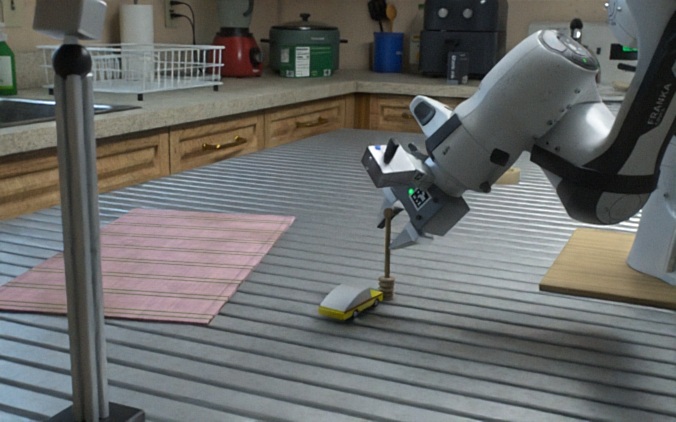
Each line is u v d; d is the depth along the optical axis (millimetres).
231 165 1857
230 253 1146
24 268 1073
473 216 1411
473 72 2974
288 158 1962
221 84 2594
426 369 795
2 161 1472
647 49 773
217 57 2880
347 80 2878
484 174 881
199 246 1178
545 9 3179
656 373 788
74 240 616
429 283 1045
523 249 1220
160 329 873
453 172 881
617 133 816
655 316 942
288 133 2506
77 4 563
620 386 763
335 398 722
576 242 1217
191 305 936
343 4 3502
